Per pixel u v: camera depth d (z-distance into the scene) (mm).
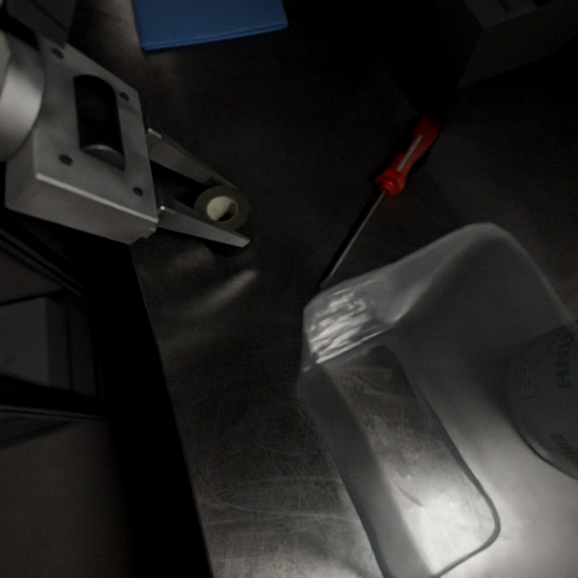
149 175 272
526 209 413
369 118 458
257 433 331
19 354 1007
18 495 1121
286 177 428
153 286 379
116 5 517
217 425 333
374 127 453
